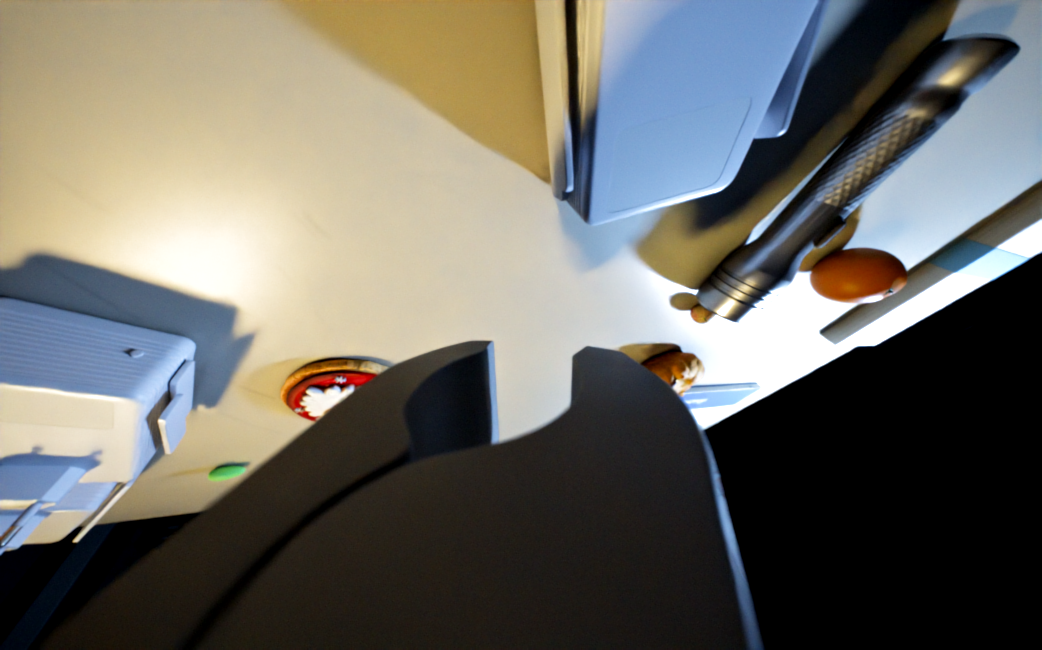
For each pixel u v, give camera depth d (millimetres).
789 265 175
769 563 4340
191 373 162
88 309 135
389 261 152
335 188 121
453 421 84
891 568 3255
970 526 2930
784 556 4197
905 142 135
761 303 189
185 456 248
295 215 125
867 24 120
